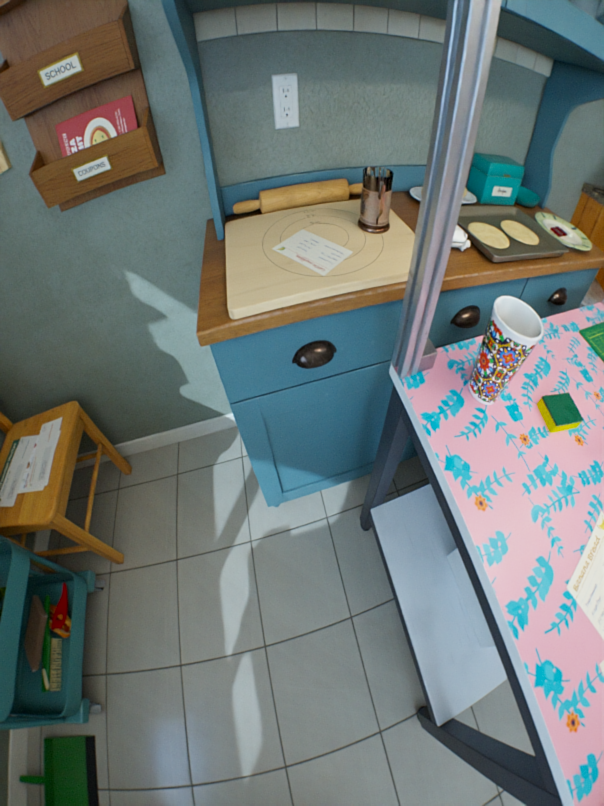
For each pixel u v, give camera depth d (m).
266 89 0.593
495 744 0.368
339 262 0.549
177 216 0.724
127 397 1.067
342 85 0.629
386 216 0.608
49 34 0.347
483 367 0.440
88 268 0.712
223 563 1.021
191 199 0.709
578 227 1.092
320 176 0.753
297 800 0.594
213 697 0.759
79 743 0.602
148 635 0.852
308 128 0.681
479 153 0.788
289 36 0.528
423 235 0.361
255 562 1.026
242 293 0.500
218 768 0.636
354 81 0.628
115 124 0.512
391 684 0.785
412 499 0.920
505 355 0.392
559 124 0.691
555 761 0.194
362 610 0.927
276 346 0.564
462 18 0.191
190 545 1.054
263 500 1.169
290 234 0.627
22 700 0.563
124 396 1.059
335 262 0.549
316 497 1.176
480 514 0.371
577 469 0.395
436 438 0.444
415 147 0.781
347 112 0.677
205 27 0.459
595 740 0.189
